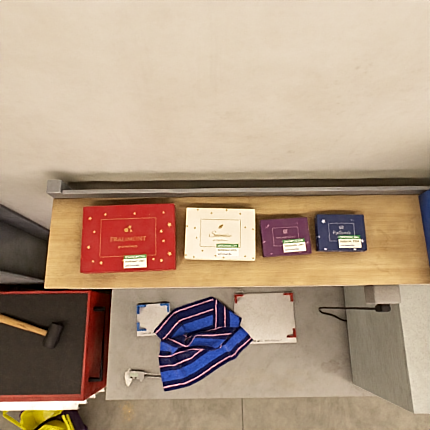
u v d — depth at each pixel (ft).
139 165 3.490
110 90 2.333
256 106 2.532
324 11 1.748
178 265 3.488
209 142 3.047
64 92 2.348
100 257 3.324
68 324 5.512
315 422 7.943
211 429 7.904
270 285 3.445
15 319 5.465
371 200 3.655
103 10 1.726
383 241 3.550
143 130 2.838
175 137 2.955
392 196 3.666
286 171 3.681
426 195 3.525
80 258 3.503
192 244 3.390
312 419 7.957
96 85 2.281
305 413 7.987
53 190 3.503
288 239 3.420
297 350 5.527
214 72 2.174
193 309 5.663
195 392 5.377
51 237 3.554
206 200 3.652
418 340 3.941
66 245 3.535
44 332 5.373
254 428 7.911
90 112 2.580
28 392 5.274
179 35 1.885
